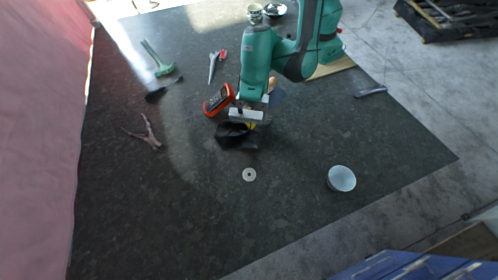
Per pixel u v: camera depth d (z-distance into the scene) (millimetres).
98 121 749
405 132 693
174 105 786
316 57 463
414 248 1254
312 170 623
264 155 655
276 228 534
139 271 488
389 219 1350
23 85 557
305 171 621
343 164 632
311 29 415
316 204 566
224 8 1214
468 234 1153
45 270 446
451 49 2358
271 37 450
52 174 544
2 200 412
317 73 855
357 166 627
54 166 562
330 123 721
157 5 3090
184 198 583
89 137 710
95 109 783
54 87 666
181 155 662
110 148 683
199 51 978
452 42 2434
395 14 2744
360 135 690
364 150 658
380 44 2443
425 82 2064
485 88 1999
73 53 848
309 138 688
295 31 1058
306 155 652
